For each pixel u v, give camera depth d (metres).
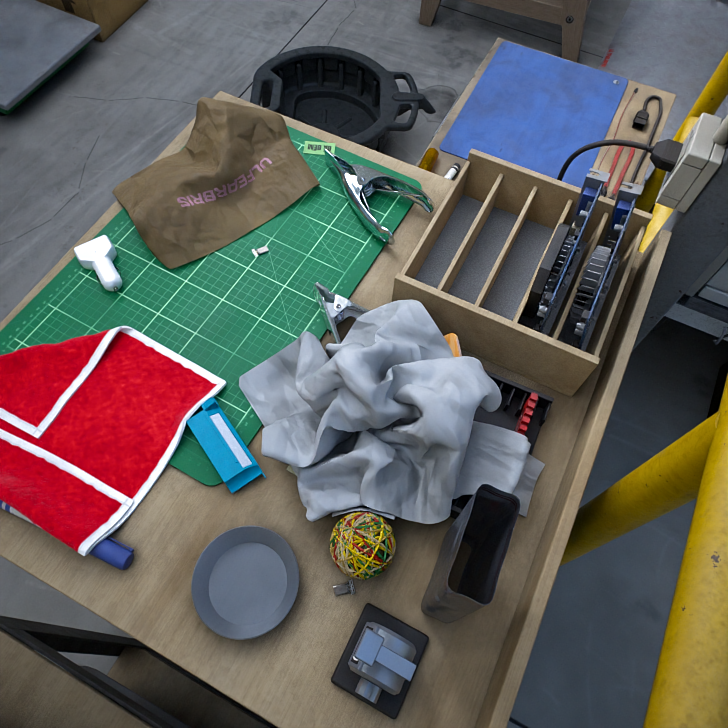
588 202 0.604
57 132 1.901
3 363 0.606
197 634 0.508
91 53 2.084
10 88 1.845
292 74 1.928
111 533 0.537
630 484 0.506
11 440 0.580
